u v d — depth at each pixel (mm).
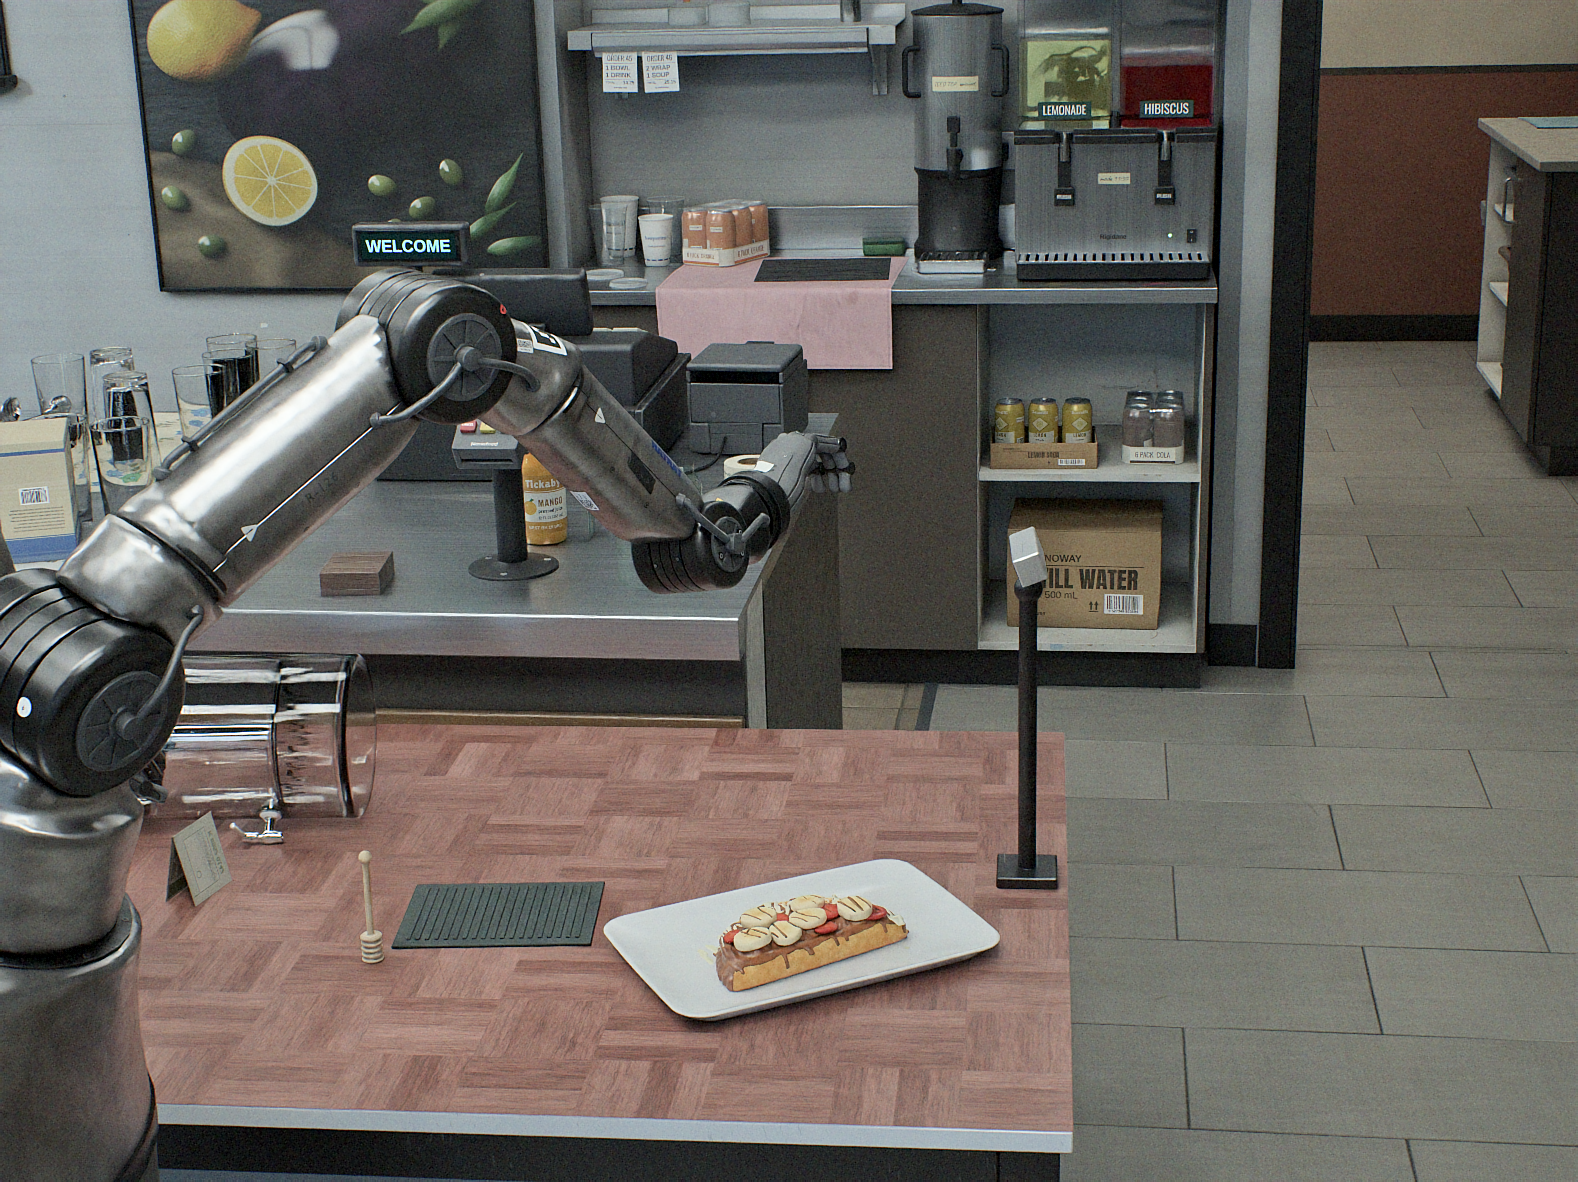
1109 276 4805
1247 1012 3650
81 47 5129
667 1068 1943
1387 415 7489
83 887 1417
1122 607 5092
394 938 2196
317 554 3009
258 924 2234
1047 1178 1854
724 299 4846
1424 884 4083
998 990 2060
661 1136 1869
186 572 1408
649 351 3404
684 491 1698
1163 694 5050
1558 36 8205
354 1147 1916
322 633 2781
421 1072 1948
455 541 3050
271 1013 2057
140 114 5129
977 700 5046
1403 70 8311
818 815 2452
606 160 5352
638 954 2122
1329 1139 3283
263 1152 1927
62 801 1398
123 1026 1477
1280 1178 3190
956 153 4949
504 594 2818
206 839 2306
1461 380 7947
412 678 2838
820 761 2600
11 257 5304
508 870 2339
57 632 1371
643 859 2355
